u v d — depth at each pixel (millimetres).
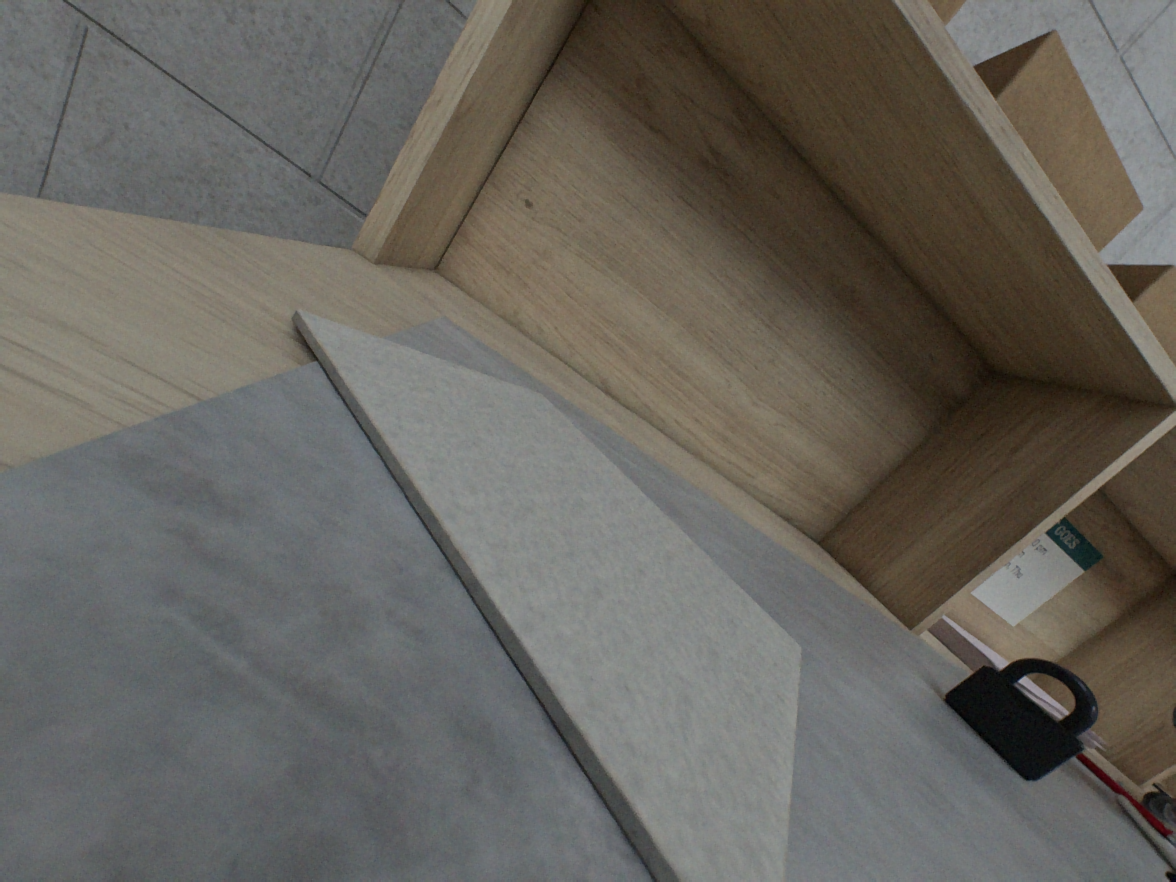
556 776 70
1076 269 368
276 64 419
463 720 68
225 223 465
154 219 149
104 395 78
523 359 378
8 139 422
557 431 222
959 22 458
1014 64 325
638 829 67
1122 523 738
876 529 622
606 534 151
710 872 67
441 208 381
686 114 453
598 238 491
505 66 319
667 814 71
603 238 491
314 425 106
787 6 335
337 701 58
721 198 487
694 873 65
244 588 63
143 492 65
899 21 290
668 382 564
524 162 456
